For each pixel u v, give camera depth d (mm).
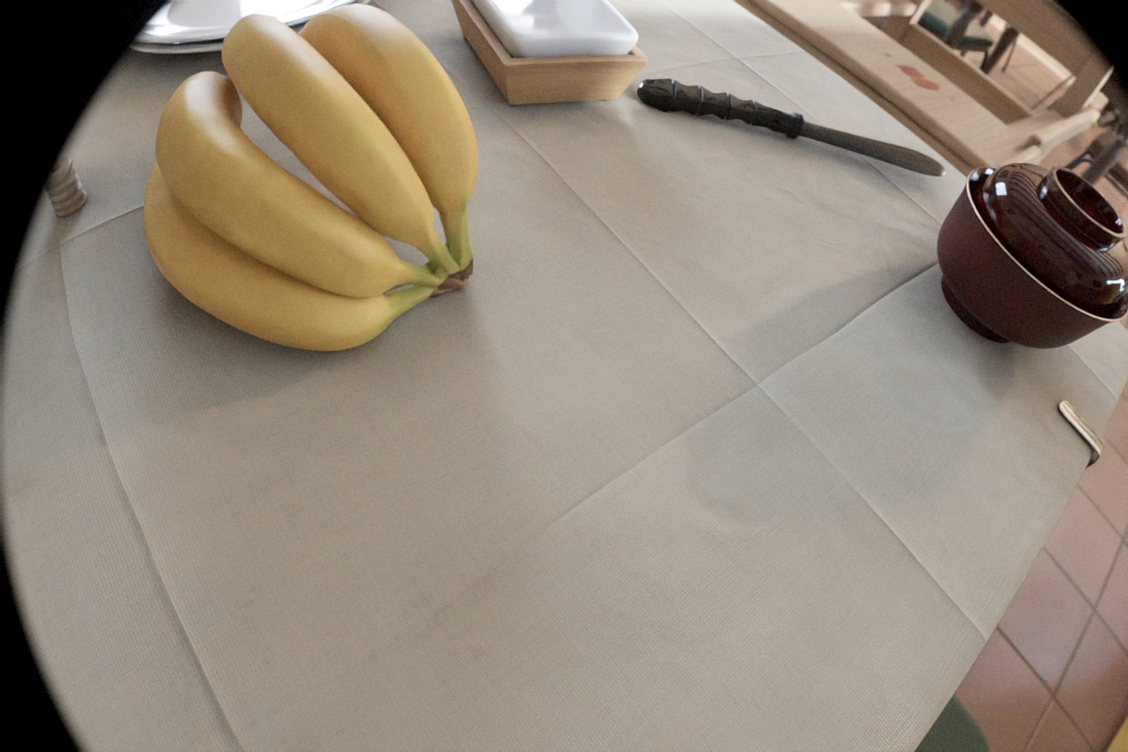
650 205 311
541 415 228
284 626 169
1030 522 262
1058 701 1038
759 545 222
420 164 197
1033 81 3240
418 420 215
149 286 216
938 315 325
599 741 174
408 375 224
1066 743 991
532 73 305
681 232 306
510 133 317
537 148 315
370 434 208
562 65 307
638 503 219
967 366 308
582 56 312
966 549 244
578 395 237
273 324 196
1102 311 267
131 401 191
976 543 247
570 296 264
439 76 192
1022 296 271
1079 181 277
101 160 244
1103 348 361
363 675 168
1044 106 2994
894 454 262
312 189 185
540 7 360
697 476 231
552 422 228
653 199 315
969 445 277
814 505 237
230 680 157
